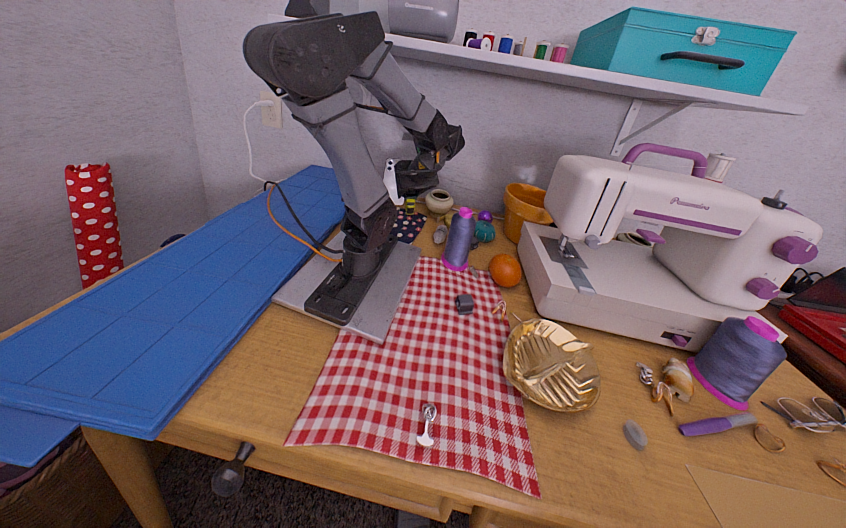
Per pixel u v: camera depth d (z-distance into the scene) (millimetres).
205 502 548
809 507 230
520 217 524
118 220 613
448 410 252
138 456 363
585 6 535
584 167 349
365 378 265
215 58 671
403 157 697
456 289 403
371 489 248
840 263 644
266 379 252
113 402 206
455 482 208
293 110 236
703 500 223
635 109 582
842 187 587
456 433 237
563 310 359
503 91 610
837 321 504
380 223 350
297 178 630
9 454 180
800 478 249
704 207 323
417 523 540
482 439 235
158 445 564
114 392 211
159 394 215
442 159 465
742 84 380
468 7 562
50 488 393
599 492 217
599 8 534
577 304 355
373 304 341
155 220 693
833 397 436
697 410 293
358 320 316
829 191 593
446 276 426
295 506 563
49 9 455
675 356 357
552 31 557
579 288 343
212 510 540
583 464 232
